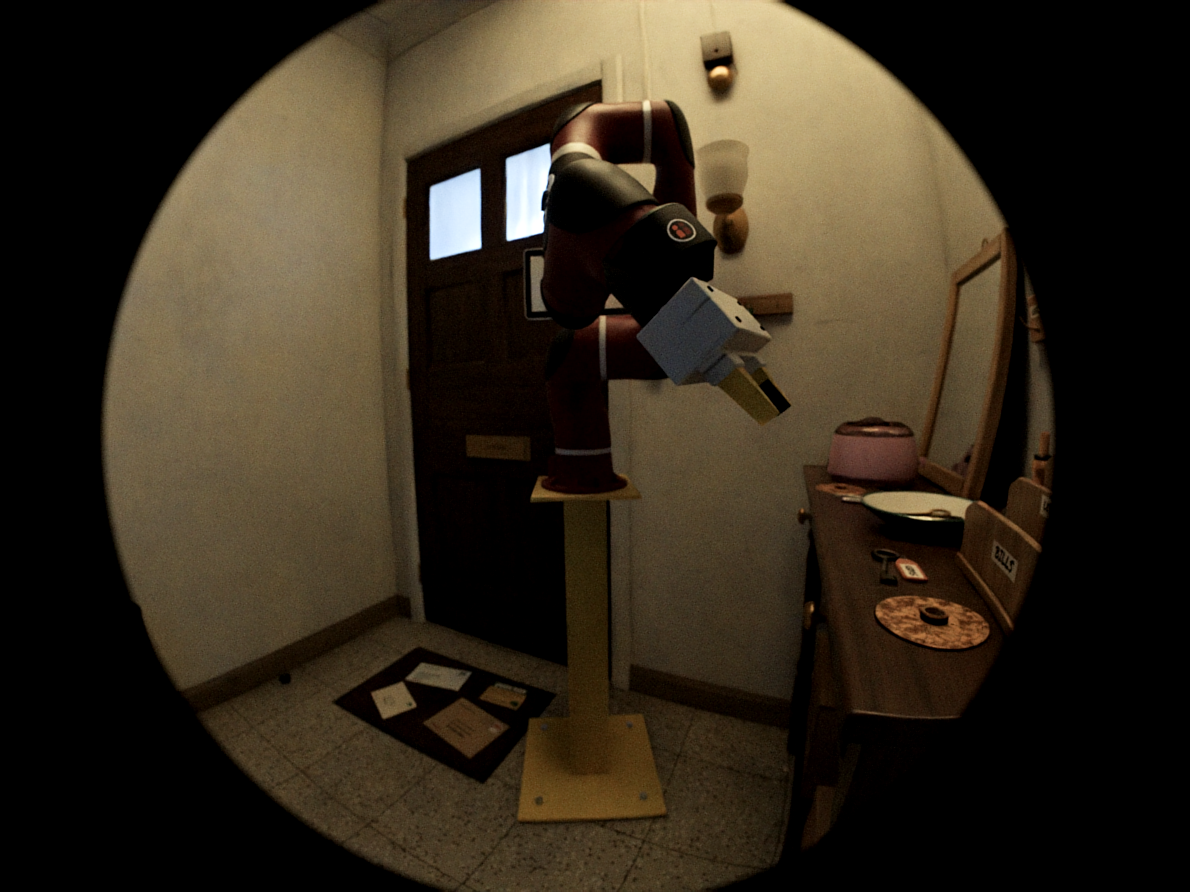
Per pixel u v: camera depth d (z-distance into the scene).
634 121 0.641
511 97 1.411
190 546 1.177
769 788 0.950
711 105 1.125
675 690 1.318
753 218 1.111
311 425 1.569
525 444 1.526
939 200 0.883
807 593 1.018
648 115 0.637
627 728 1.197
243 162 1.248
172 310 1.111
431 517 1.789
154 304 1.057
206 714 1.110
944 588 0.339
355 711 1.259
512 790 0.990
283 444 1.469
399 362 1.775
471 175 1.568
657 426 1.291
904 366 0.977
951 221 0.826
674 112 0.639
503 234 1.505
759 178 1.091
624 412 1.318
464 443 1.665
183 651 1.115
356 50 1.568
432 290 1.692
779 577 1.161
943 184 0.833
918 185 0.911
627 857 0.790
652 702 1.330
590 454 0.935
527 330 1.489
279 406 1.453
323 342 1.601
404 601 1.907
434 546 1.796
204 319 1.206
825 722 0.691
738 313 0.335
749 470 1.178
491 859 0.783
